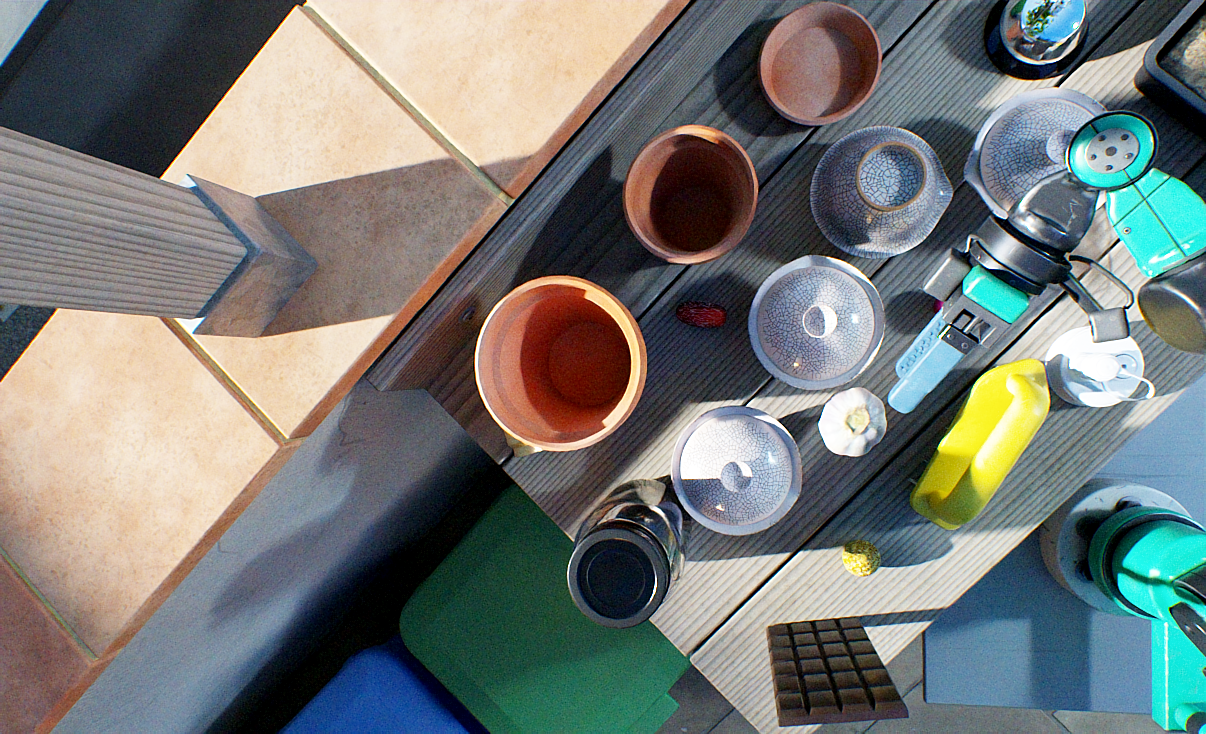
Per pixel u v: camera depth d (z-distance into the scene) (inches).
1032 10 21.89
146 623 26.48
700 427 23.48
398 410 30.69
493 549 40.34
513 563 40.15
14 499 23.71
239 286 19.38
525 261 25.11
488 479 62.34
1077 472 23.48
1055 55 22.39
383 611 64.32
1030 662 30.96
